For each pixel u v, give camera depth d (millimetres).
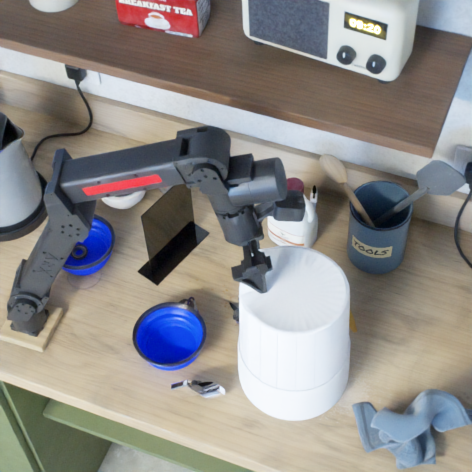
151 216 1768
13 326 1799
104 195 1457
